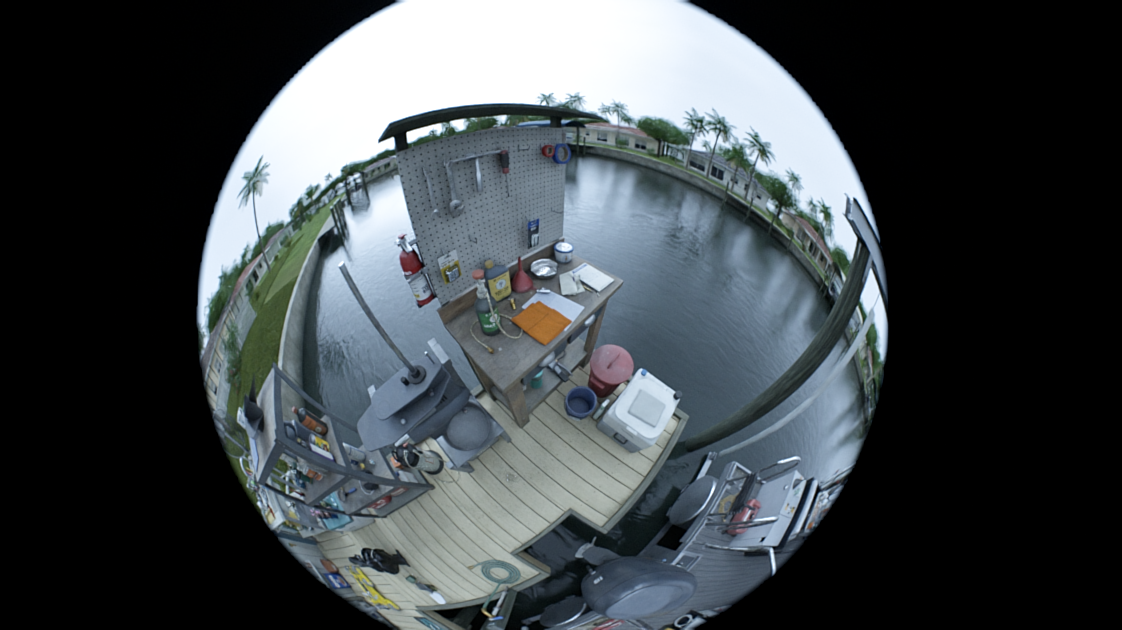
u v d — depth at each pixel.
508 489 1.144
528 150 0.743
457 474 1.177
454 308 0.959
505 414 1.526
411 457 0.913
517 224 0.965
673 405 1.120
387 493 0.654
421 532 0.751
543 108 0.475
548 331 0.924
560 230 1.224
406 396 0.591
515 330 0.940
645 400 1.156
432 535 0.759
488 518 0.959
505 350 0.873
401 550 0.522
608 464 1.245
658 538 1.110
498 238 0.932
